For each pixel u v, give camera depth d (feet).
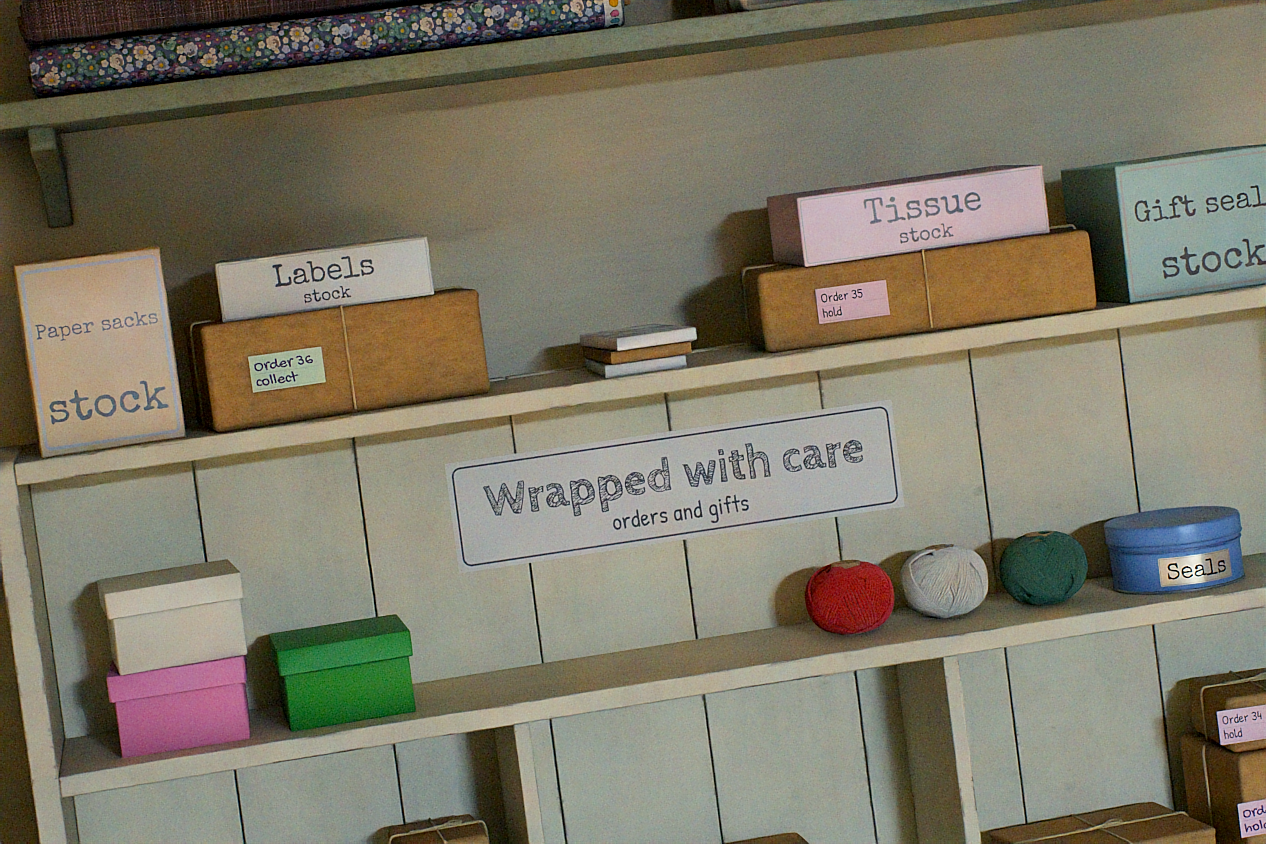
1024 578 8.779
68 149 9.015
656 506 9.036
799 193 8.861
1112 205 8.679
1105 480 9.246
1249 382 9.299
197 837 8.883
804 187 9.362
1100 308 8.617
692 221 9.314
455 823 8.685
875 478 9.134
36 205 9.009
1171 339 9.254
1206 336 9.270
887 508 9.145
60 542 8.776
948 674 8.582
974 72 9.424
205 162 9.078
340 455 8.885
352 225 9.155
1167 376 9.258
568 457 8.988
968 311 8.562
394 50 8.336
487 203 9.214
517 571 8.984
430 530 8.938
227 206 9.095
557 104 9.230
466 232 9.209
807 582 9.122
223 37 8.237
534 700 8.392
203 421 8.479
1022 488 9.208
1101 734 9.288
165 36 8.222
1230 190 8.676
